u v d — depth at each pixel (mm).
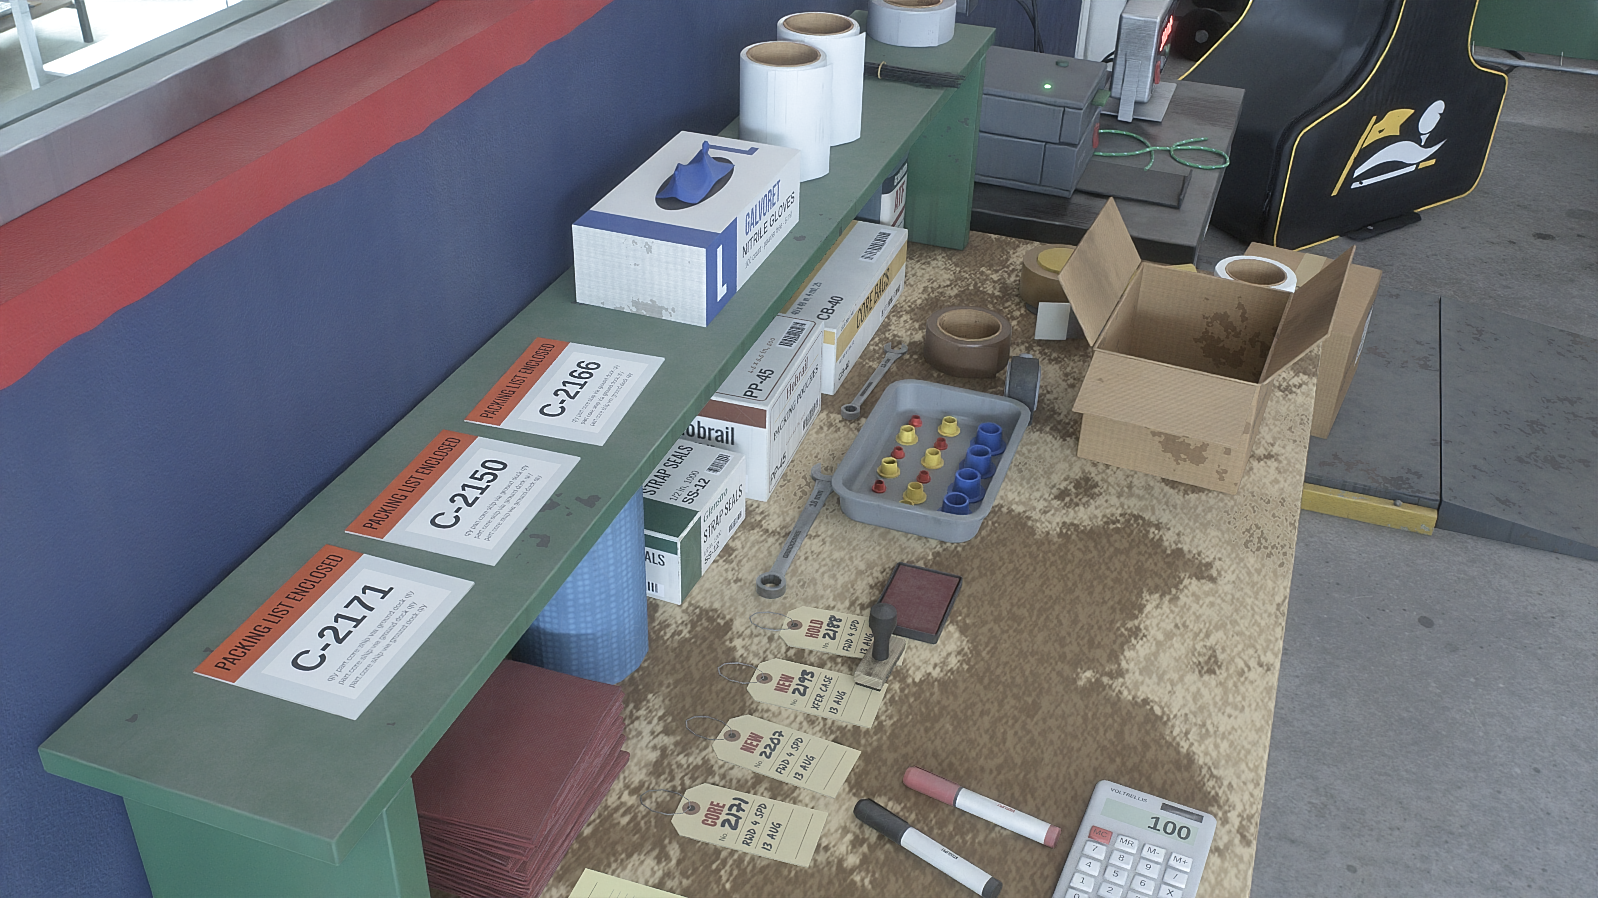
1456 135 4464
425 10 1231
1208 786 1282
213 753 869
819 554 1541
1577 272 4224
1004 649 1424
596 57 1391
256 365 1007
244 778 853
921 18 1943
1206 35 5585
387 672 928
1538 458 3323
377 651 944
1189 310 1819
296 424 1063
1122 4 5026
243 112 1030
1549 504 3176
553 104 1330
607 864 1193
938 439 1709
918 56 1937
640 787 1263
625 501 1116
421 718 897
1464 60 4299
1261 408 1700
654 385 1228
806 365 1669
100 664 922
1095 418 1672
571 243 1421
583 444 1152
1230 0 5680
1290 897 2330
